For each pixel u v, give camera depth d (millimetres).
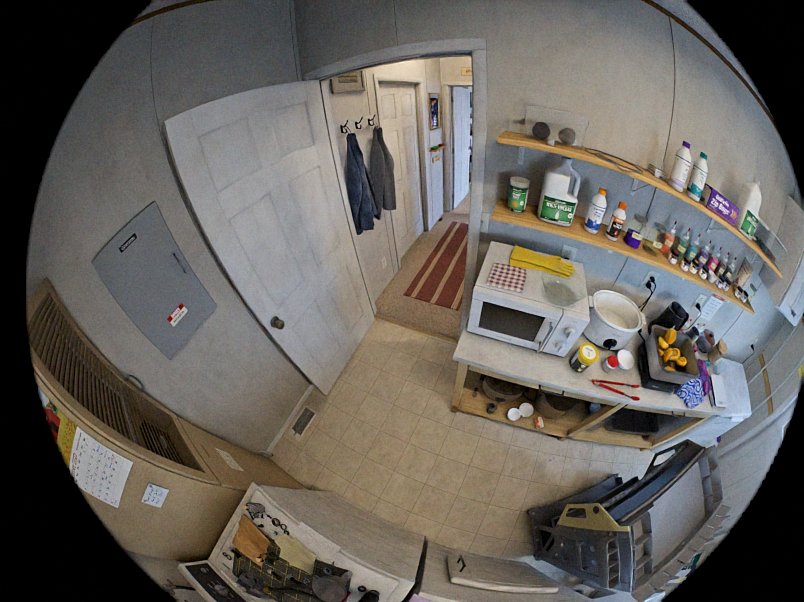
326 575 324
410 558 548
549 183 757
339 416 1623
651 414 1113
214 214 690
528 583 355
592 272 1050
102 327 324
